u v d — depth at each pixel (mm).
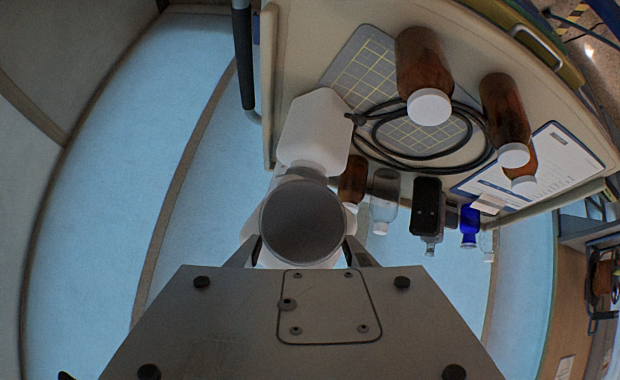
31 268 552
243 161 768
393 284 82
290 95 372
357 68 287
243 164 765
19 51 317
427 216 464
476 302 719
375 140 416
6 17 194
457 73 243
